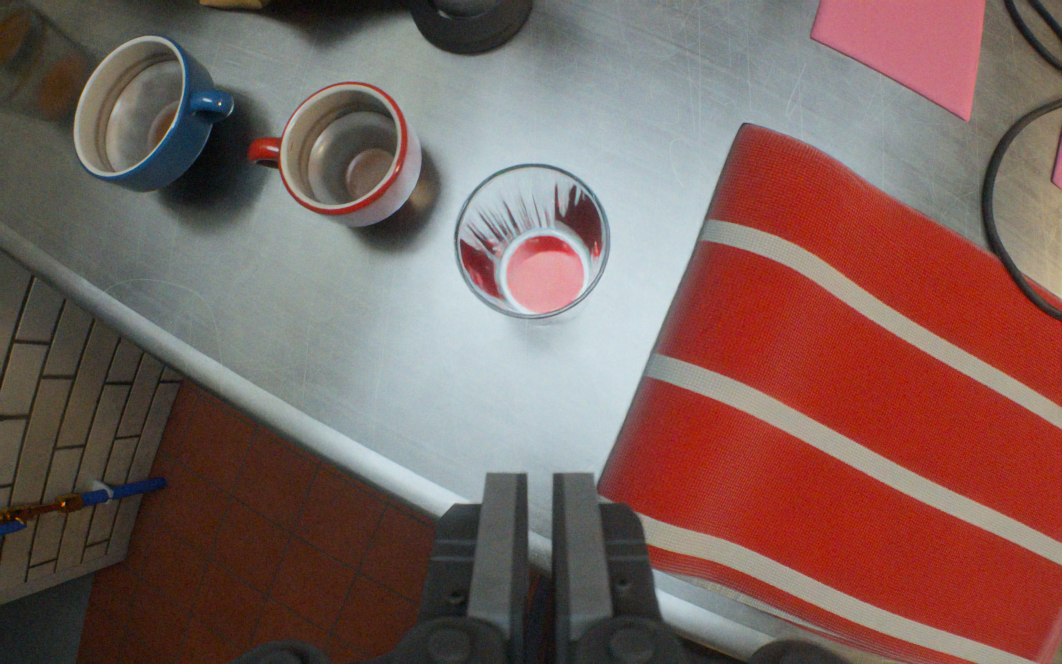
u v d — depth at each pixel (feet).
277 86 1.153
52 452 3.080
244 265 1.142
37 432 2.903
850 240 1.001
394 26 1.139
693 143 1.085
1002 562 0.981
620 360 1.080
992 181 1.016
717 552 1.013
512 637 0.260
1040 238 1.019
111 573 4.248
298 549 4.126
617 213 1.090
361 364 1.115
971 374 1.007
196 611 4.175
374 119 1.035
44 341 2.751
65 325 2.874
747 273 0.997
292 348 1.127
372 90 0.941
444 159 1.119
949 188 1.041
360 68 1.140
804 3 1.077
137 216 1.169
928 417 1.012
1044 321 0.997
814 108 1.069
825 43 1.064
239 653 4.136
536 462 1.085
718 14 1.090
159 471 4.236
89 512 3.616
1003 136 1.033
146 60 1.050
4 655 4.339
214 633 4.157
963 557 0.991
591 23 1.108
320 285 1.127
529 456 1.086
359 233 1.125
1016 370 0.997
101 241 1.175
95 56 1.202
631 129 1.094
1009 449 0.994
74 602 4.274
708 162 1.081
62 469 3.216
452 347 1.104
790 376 1.015
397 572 4.066
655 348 1.050
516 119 1.111
